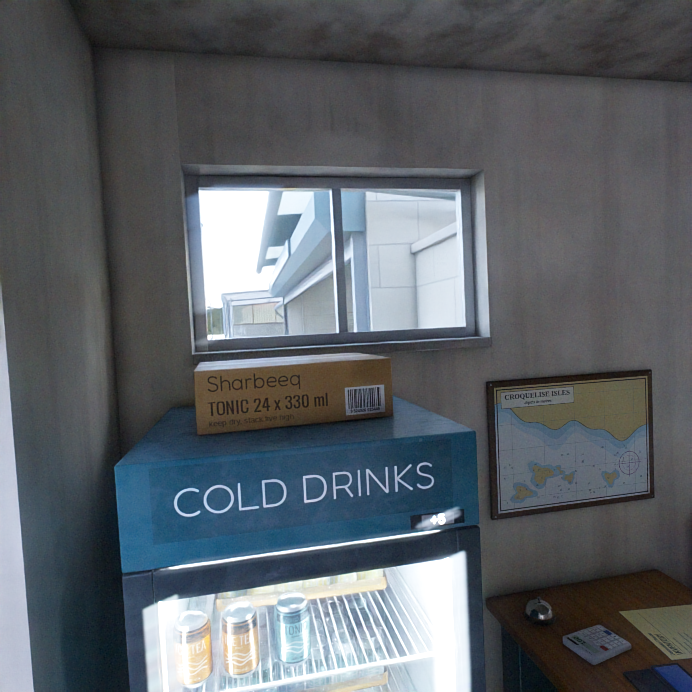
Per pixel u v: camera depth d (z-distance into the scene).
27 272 0.806
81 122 1.139
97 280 1.193
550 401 1.558
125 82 1.293
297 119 1.385
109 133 1.289
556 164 1.551
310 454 0.801
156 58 1.306
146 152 1.309
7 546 0.730
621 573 1.651
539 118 1.534
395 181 1.541
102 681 1.059
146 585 0.757
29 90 0.857
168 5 1.128
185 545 0.766
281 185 1.471
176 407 1.303
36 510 0.789
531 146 1.532
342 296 1.520
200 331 1.438
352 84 1.413
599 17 1.255
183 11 1.152
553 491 1.571
